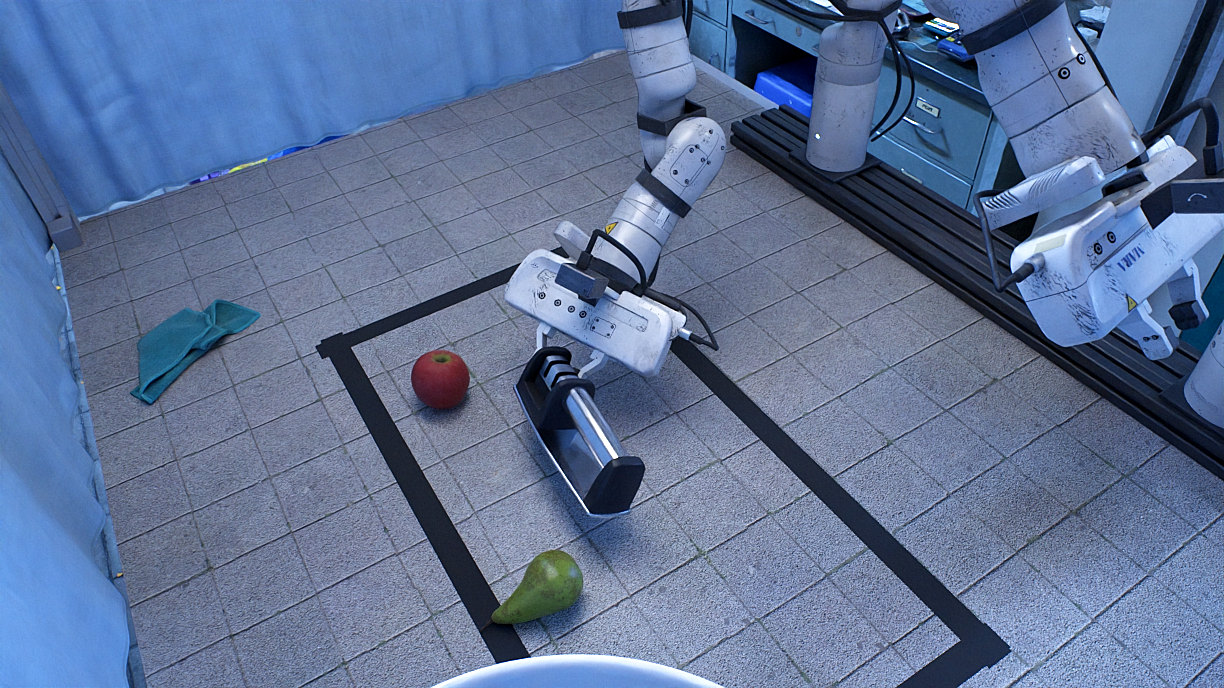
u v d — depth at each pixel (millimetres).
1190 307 595
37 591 668
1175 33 1483
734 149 1436
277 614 830
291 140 1500
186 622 827
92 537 895
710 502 907
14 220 1173
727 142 1454
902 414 986
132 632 1761
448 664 785
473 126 1534
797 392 1019
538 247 1255
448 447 979
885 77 2005
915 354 1058
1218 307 1612
